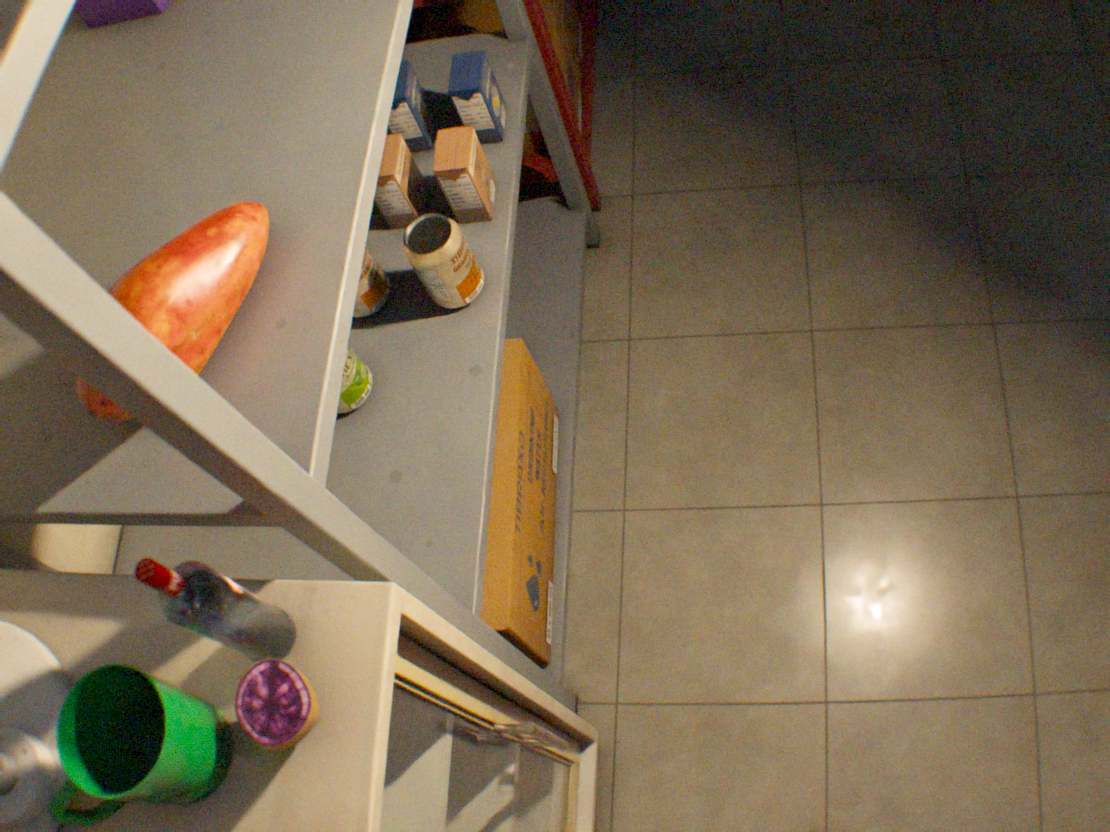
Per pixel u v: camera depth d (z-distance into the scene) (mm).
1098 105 1687
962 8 1849
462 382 1115
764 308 1658
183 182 814
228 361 720
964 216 1650
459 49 1346
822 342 1609
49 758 634
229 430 559
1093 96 1698
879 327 1598
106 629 693
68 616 705
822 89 1829
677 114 1873
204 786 605
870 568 1438
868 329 1601
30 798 609
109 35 941
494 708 938
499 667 890
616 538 1545
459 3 1669
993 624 1360
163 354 497
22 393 757
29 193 862
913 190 1693
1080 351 1501
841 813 1299
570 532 1458
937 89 1776
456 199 1165
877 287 1629
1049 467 1436
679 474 1567
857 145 1758
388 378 1139
